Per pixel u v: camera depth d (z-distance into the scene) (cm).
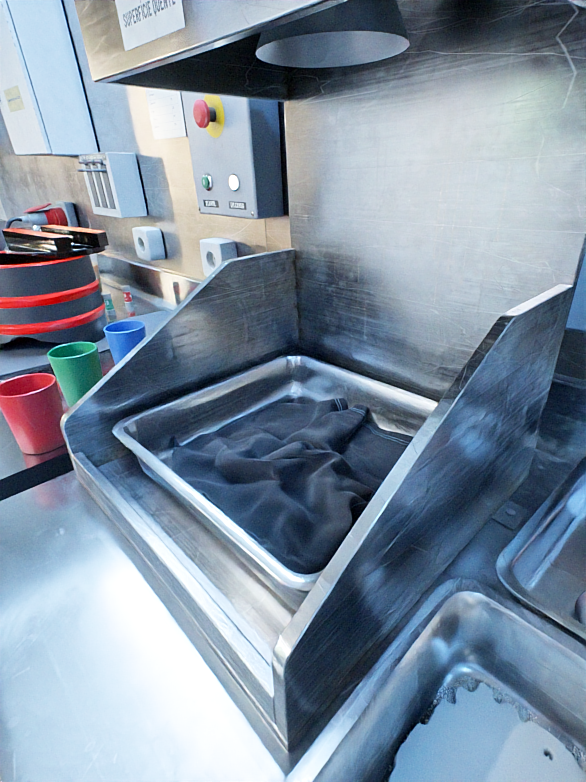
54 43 119.7
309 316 72.3
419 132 49.2
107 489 48.4
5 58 121.9
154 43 36.6
